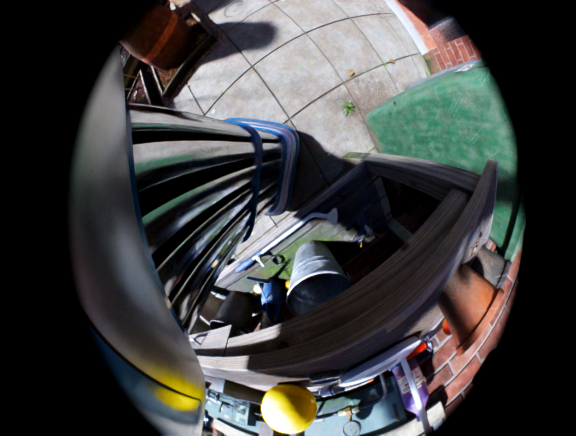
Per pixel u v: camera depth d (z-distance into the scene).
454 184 0.148
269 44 0.576
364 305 0.170
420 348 0.154
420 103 0.271
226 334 0.298
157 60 0.295
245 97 0.708
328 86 0.697
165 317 0.053
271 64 0.637
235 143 0.205
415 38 0.402
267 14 0.461
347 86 0.691
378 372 0.165
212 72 0.612
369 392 0.253
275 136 0.531
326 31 0.536
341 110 0.750
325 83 0.690
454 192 0.147
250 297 0.838
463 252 0.084
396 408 0.134
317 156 0.851
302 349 0.142
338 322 0.177
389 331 0.113
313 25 0.516
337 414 0.216
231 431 0.209
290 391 0.146
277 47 0.589
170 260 0.087
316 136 0.809
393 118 0.469
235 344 0.252
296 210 0.965
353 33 0.523
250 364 0.154
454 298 0.081
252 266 0.748
